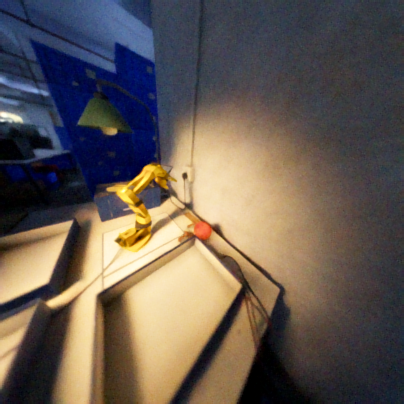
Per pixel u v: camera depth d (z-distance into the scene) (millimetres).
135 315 244
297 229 296
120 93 1226
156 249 407
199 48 433
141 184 352
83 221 512
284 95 264
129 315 243
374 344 229
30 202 1801
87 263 341
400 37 155
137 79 1268
